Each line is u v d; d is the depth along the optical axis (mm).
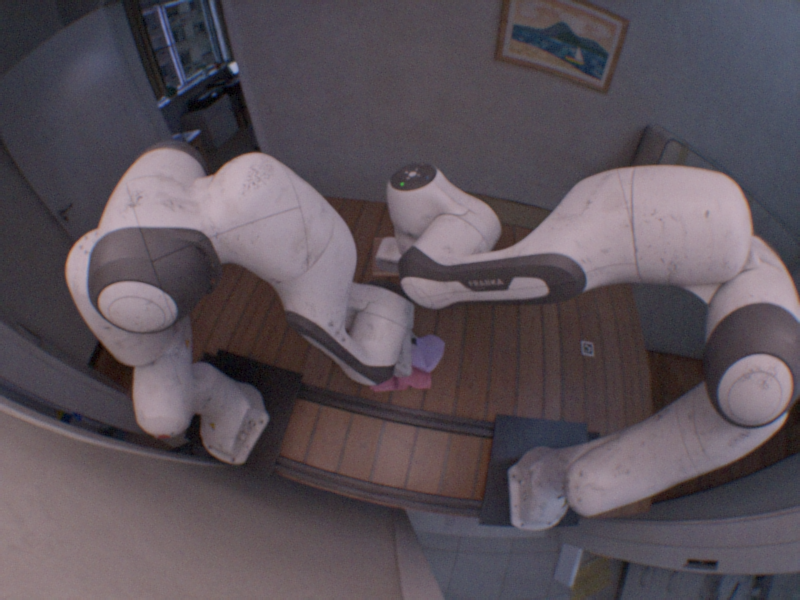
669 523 471
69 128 853
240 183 208
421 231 440
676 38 404
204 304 942
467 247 367
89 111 906
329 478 636
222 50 2869
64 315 1335
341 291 334
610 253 198
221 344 862
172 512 304
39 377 673
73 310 1420
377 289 502
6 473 87
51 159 851
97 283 142
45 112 645
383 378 477
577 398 742
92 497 194
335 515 709
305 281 294
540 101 953
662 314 1321
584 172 1163
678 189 134
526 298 278
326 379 805
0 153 513
